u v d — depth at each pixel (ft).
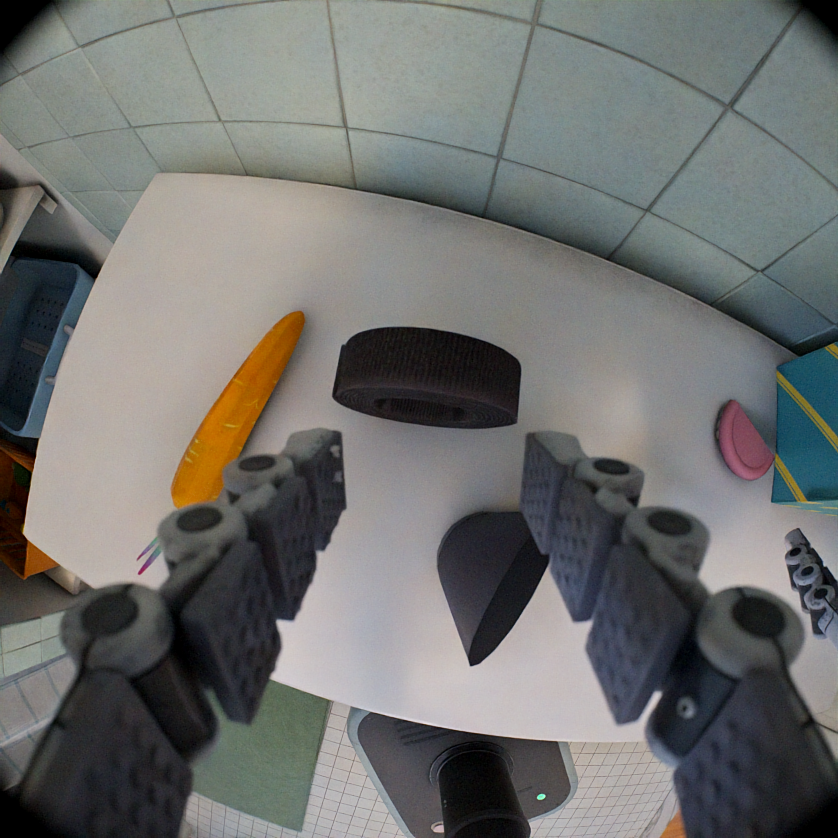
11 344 2.035
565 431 0.836
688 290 1.002
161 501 0.781
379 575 0.778
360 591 0.771
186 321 0.848
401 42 0.535
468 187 0.923
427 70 0.595
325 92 0.689
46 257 2.108
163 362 0.831
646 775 3.050
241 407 0.732
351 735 2.433
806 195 0.498
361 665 0.745
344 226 0.897
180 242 0.882
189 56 0.570
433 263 0.887
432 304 0.870
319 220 0.898
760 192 0.568
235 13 0.464
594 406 0.847
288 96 0.708
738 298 0.925
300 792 2.937
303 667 0.738
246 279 0.868
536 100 0.604
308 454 0.287
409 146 0.825
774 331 0.973
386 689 0.737
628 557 0.167
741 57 0.326
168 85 0.654
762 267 0.765
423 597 0.773
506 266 0.892
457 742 2.442
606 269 0.904
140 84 0.635
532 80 0.560
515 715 0.733
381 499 0.802
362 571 0.778
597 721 0.731
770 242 0.676
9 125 0.660
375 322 0.859
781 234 0.634
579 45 0.452
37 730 1.273
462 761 2.275
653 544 0.171
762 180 0.538
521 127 0.685
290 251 0.882
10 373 2.062
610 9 0.360
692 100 0.461
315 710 3.132
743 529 0.813
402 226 0.901
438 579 0.780
